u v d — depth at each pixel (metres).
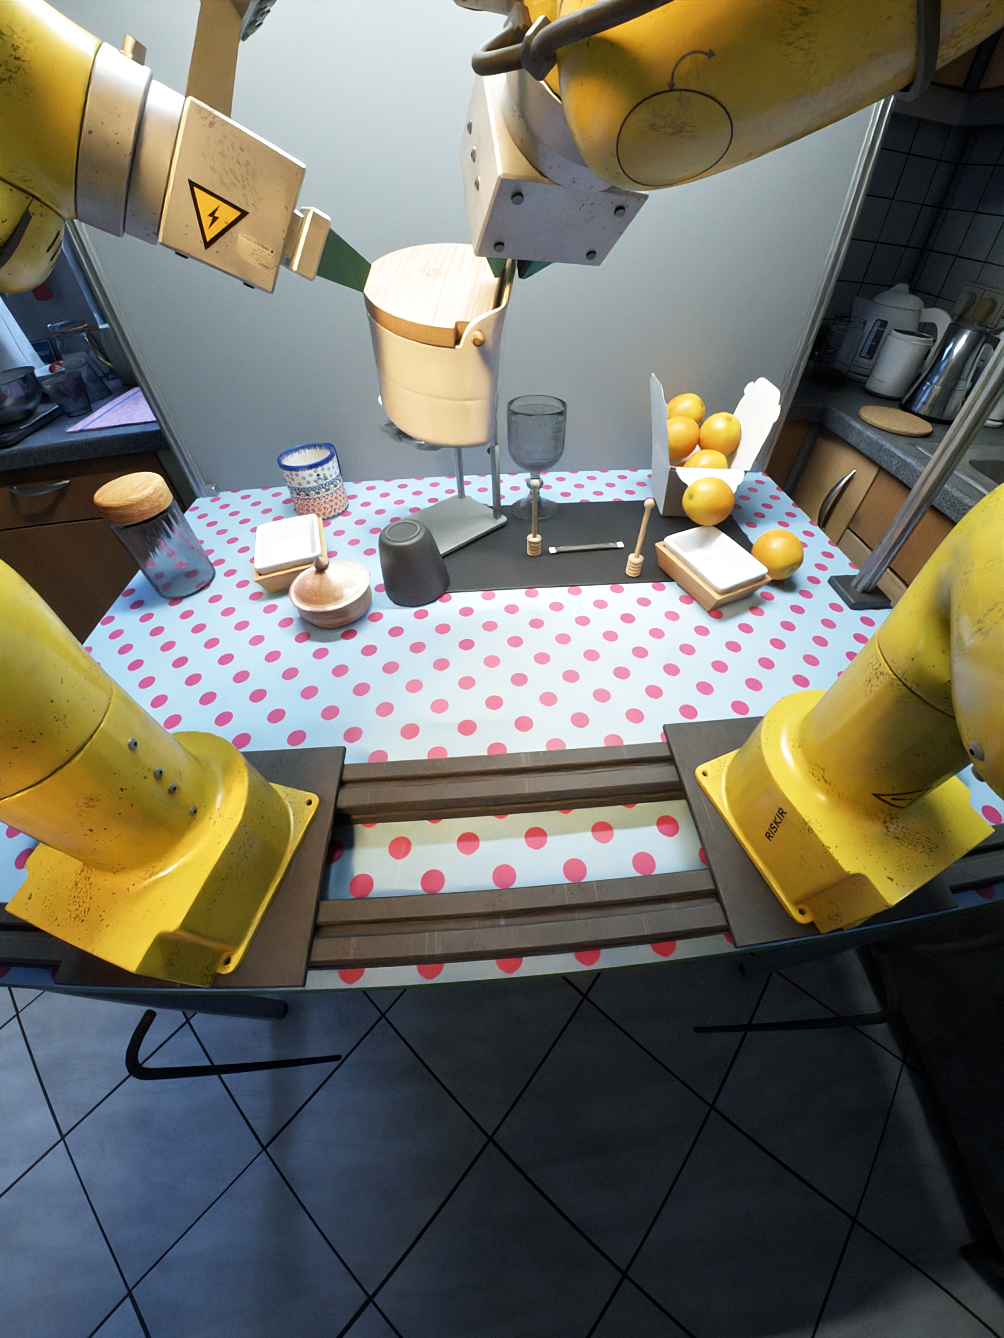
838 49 0.092
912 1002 0.751
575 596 0.582
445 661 0.507
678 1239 0.643
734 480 0.621
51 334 0.994
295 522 0.631
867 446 0.790
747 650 0.516
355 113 0.455
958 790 0.266
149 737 0.221
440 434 0.334
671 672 0.494
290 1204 0.673
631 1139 0.743
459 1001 0.899
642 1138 0.743
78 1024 0.836
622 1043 0.846
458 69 0.434
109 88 0.148
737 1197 0.677
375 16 0.394
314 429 0.730
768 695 0.471
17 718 0.154
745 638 0.529
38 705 0.160
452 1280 0.613
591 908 0.306
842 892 0.254
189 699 0.472
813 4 0.084
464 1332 0.567
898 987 0.785
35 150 0.148
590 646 0.522
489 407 0.321
